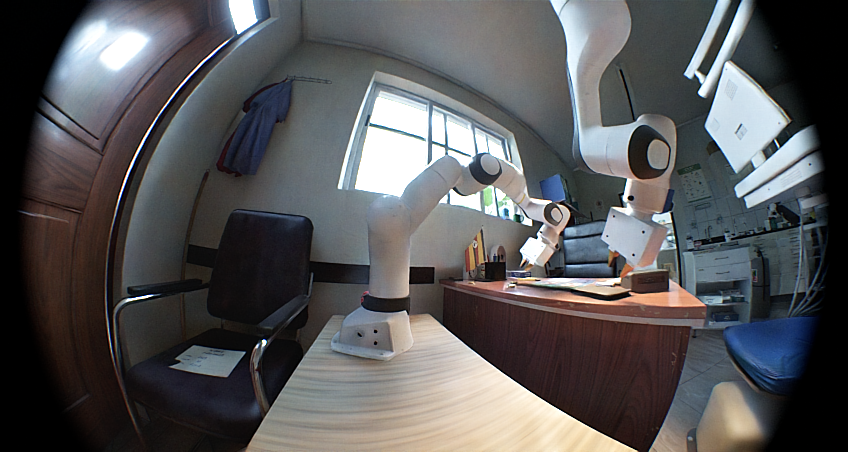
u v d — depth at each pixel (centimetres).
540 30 66.4
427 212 45.9
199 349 17.4
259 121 53.2
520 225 135.2
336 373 21.8
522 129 187.1
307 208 69.3
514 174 49.0
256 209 57.7
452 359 30.0
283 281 50.7
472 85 144.8
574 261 107.3
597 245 90.9
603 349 18.8
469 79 137.5
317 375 19.9
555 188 149.6
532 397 15.4
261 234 50.7
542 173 182.8
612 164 16.0
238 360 23.4
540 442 7.6
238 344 30.2
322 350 28.3
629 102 83.6
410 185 43.1
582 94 16.5
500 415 13.5
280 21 40.3
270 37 43.1
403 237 36.0
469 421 13.4
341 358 27.0
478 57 110.0
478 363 27.7
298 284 52.8
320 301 64.8
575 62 12.9
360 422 12.5
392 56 111.0
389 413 14.9
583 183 250.4
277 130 65.6
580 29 7.6
